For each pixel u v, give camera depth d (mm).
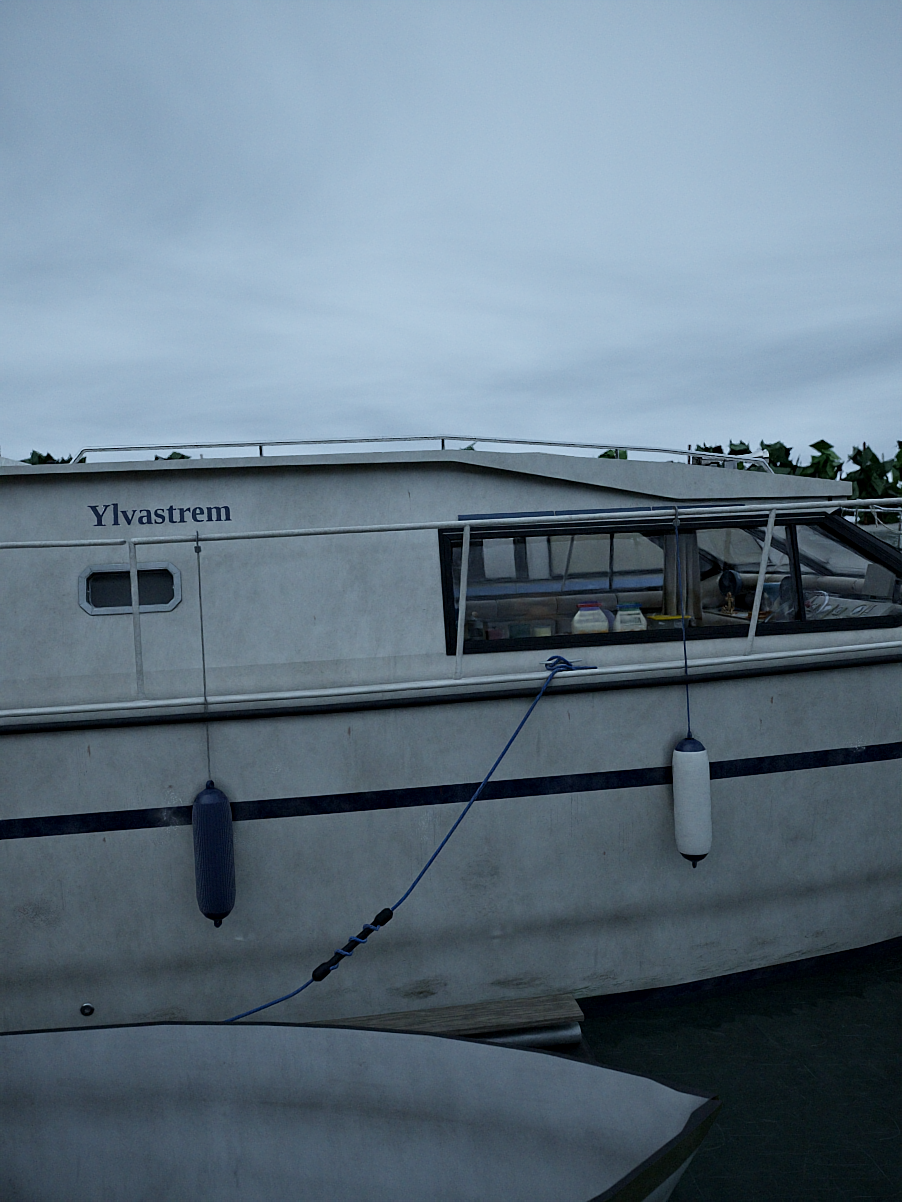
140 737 3809
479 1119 2837
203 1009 4022
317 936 4034
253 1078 3016
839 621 4403
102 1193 2980
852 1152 3367
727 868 4331
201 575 4061
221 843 3760
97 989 3944
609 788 4130
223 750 3857
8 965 3878
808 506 4210
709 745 4173
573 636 4236
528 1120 2789
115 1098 3044
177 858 3901
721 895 4354
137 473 4076
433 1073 2912
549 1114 2772
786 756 4275
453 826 3874
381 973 4111
